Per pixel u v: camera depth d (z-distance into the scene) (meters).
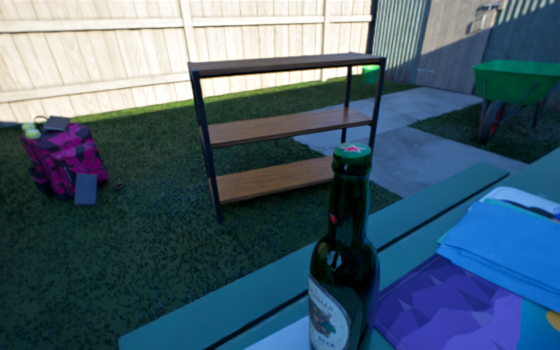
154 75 3.689
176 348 0.581
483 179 1.155
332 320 0.217
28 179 2.114
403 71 4.887
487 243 0.394
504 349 0.285
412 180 2.006
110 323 1.077
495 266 0.368
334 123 1.629
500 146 2.476
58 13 2.971
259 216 1.672
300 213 1.691
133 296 1.201
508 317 0.315
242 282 0.724
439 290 0.347
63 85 3.231
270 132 1.518
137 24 3.337
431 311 0.323
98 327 1.082
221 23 3.833
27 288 1.247
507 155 2.320
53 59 3.095
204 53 3.925
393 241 0.861
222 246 1.456
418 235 0.439
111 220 1.663
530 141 2.541
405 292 0.346
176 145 2.645
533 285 0.341
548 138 2.614
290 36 4.508
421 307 0.328
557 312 0.319
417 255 0.402
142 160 2.358
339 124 1.612
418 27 4.472
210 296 0.689
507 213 0.451
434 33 4.259
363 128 2.959
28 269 1.343
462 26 3.923
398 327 0.307
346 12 4.895
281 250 1.409
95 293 1.218
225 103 3.938
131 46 3.429
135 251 1.432
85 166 1.835
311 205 1.761
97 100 3.475
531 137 2.664
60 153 1.715
